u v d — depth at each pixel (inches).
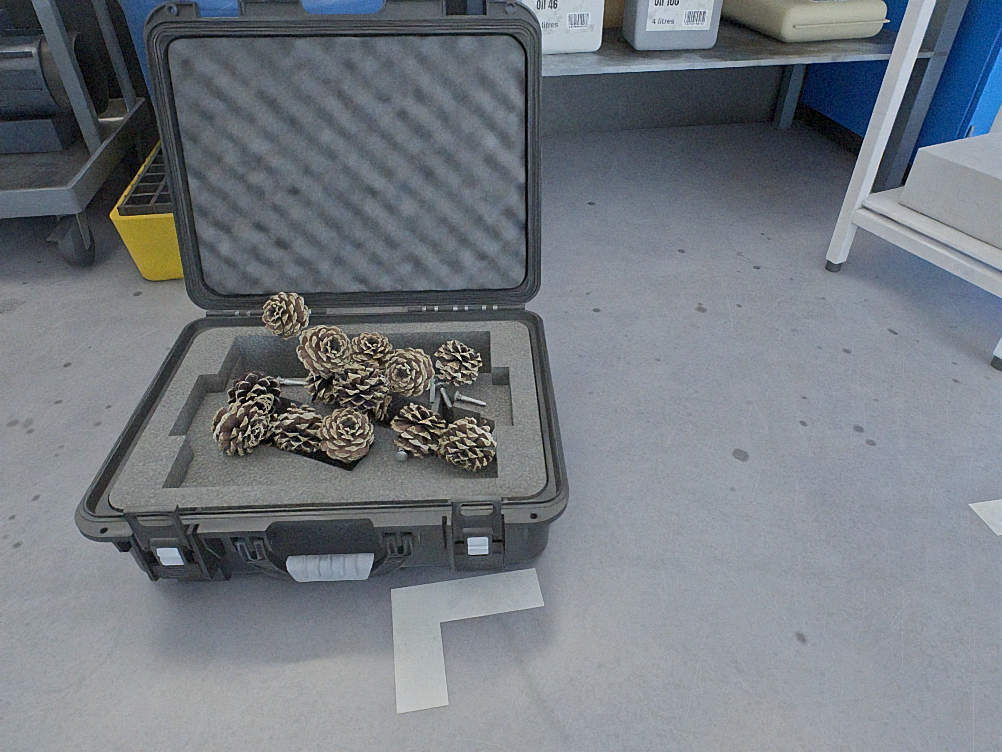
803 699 26.15
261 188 36.50
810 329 46.11
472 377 34.90
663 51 55.58
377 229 37.74
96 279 51.36
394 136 35.99
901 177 62.33
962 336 45.46
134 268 52.70
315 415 31.69
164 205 48.10
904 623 28.71
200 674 26.93
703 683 26.64
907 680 26.75
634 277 51.65
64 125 58.82
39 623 28.69
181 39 34.06
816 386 41.26
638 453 36.71
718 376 42.03
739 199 63.01
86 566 30.95
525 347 36.08
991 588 30.06
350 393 30.50
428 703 25.99
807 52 55.30
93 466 35.93
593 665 27.22
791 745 24.82
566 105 75.45
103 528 26.33
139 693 26.33
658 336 45.45
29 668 27.13
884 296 49.48
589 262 53.50
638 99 76.44
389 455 31.42
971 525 32.84
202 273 38.23
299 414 31.45
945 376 42.04
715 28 55.02
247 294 38.72
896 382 41.57
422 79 34.99
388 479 30.23
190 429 32.81
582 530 32.58
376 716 25.63
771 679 26.77
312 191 36.73
